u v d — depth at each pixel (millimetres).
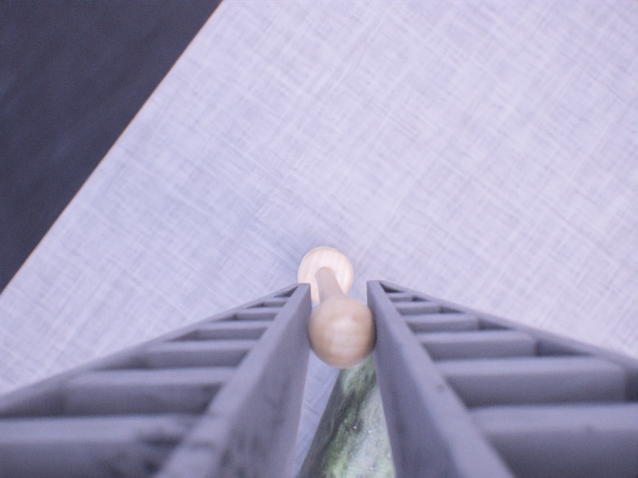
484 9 179
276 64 177
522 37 179
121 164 176
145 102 176
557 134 179
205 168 176
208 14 176
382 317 59
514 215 179
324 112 177
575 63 179
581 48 179
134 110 176
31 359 175
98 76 176
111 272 176
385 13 178
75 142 175
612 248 180
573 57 179
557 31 179
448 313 61
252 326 55
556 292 179
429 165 178
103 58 176
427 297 70
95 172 176
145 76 176
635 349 180
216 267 177
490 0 179
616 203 180
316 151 177
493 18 179
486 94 179
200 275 176
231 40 177
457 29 178
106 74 176
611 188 180
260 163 177
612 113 180
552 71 179
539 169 179
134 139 176
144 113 176
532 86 179
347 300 71
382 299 70
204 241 176
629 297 180
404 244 178
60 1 175
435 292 178
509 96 179
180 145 176
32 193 175
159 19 176
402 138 178
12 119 175
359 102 178
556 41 179
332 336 67
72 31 175
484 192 179
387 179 178
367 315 70
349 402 142
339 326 67
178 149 176
